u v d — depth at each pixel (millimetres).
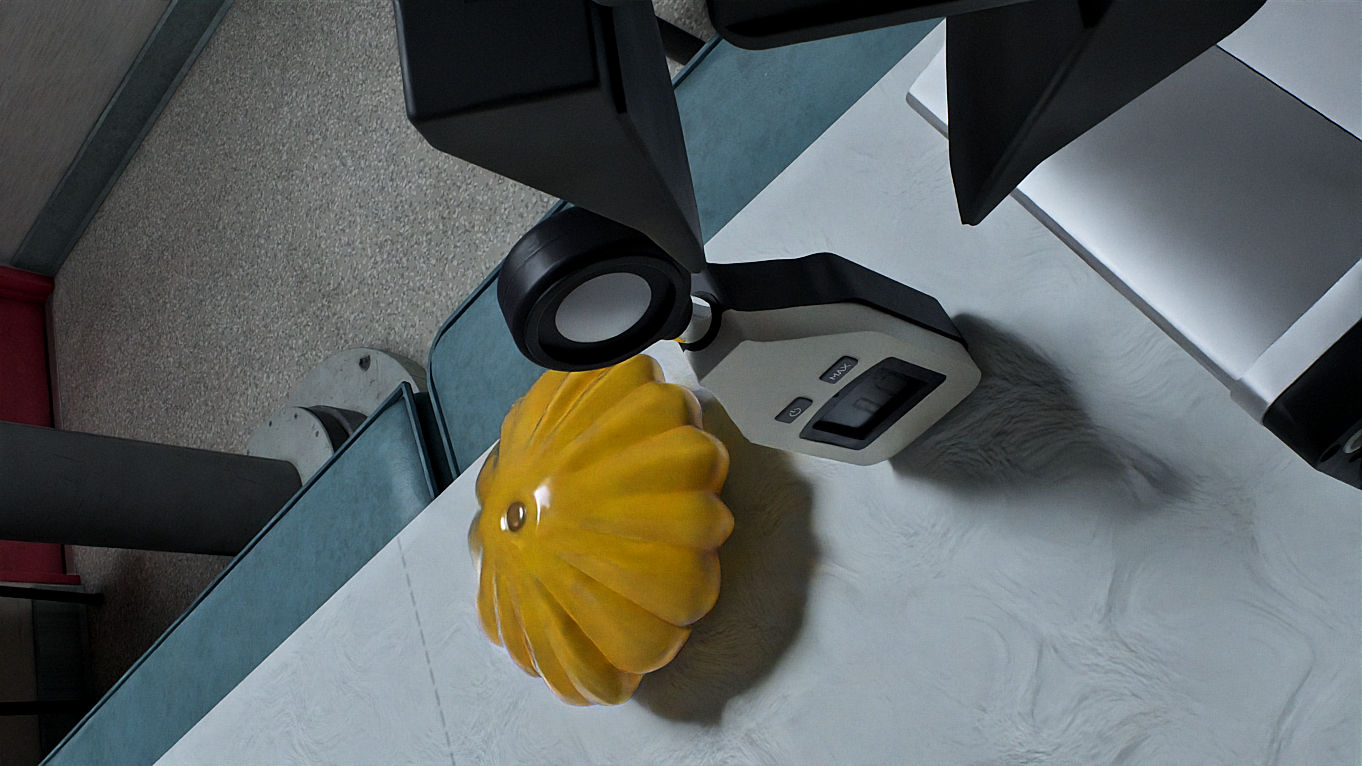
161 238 2550
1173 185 242
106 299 2703
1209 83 241
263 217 2239
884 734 357
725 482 418
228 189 2365
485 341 528
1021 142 154
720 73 456
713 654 408
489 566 399
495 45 119
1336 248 219
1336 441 214
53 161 2704
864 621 369
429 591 524
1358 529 281
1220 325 231
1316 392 216
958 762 340
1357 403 212
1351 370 213
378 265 1930
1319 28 228
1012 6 145
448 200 1824
